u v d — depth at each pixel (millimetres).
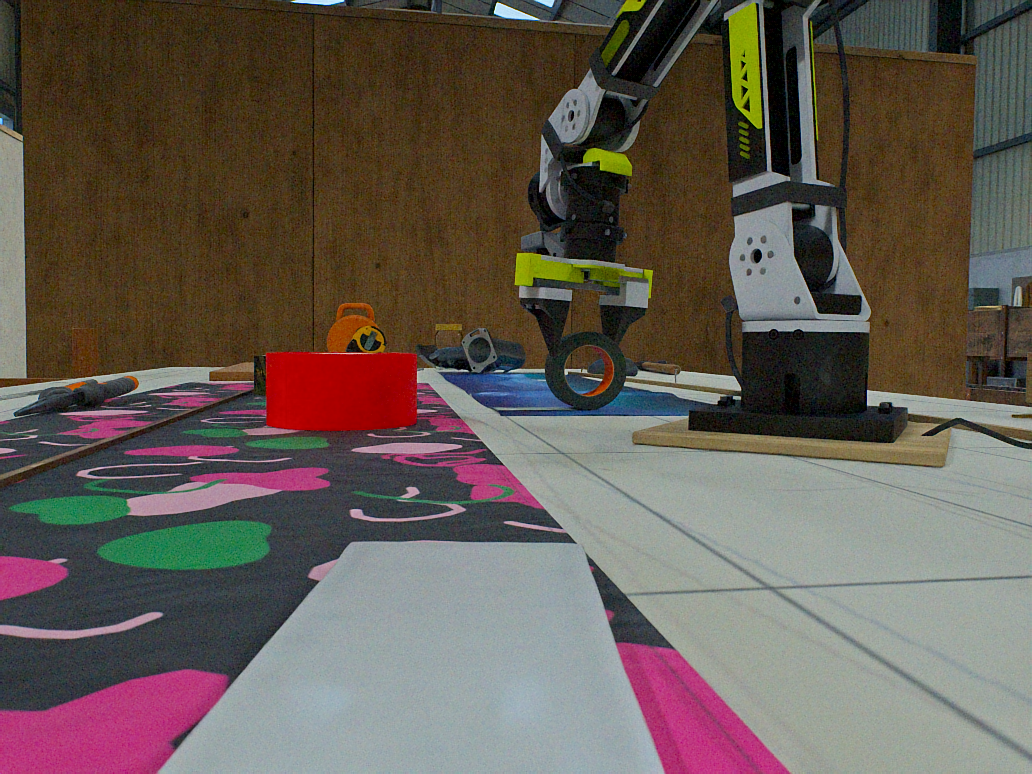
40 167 3471
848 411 587
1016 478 457
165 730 146
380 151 3708
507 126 3802
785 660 190
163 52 3534
